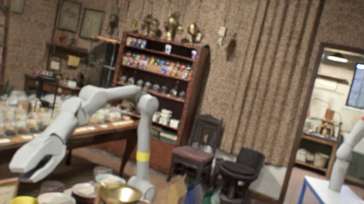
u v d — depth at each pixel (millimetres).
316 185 2640
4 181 1014
